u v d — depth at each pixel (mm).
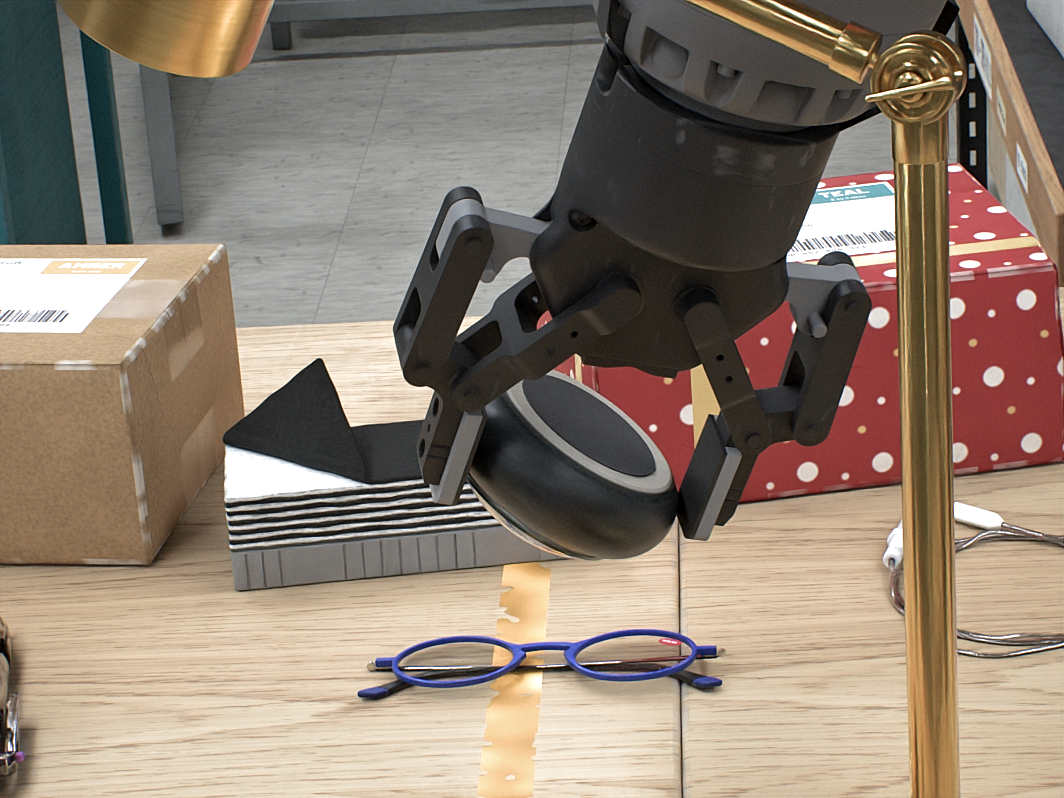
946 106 784
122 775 1075
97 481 1229
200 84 5262
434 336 939
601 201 911
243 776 1069
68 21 5744
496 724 1091
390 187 4633
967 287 1243
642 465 1002
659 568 1207
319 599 1201
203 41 844
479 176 4655
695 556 1216
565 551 992
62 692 1140
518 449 973
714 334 947
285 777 1066
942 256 803
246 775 1069
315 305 4150
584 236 929
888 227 1299
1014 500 1246
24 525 1242
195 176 4753
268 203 4597
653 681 1116
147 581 1228
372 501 1204
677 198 898
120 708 1124
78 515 1236
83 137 5000
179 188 4449
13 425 1226
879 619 1151
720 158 890
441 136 4871
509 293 967
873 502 1254
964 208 1317
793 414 985
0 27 2843
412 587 1206
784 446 1253
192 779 1069
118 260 1328
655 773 1050
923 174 793
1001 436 1268
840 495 1263
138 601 1211
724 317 944
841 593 1175
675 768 1053
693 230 903
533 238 934
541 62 5251
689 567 1206
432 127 4922
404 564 1215
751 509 1255
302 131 4950
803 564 1202
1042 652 1117
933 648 842
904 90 780
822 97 872
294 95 5157
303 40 5499
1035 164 2869
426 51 5371
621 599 1183
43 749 1098
